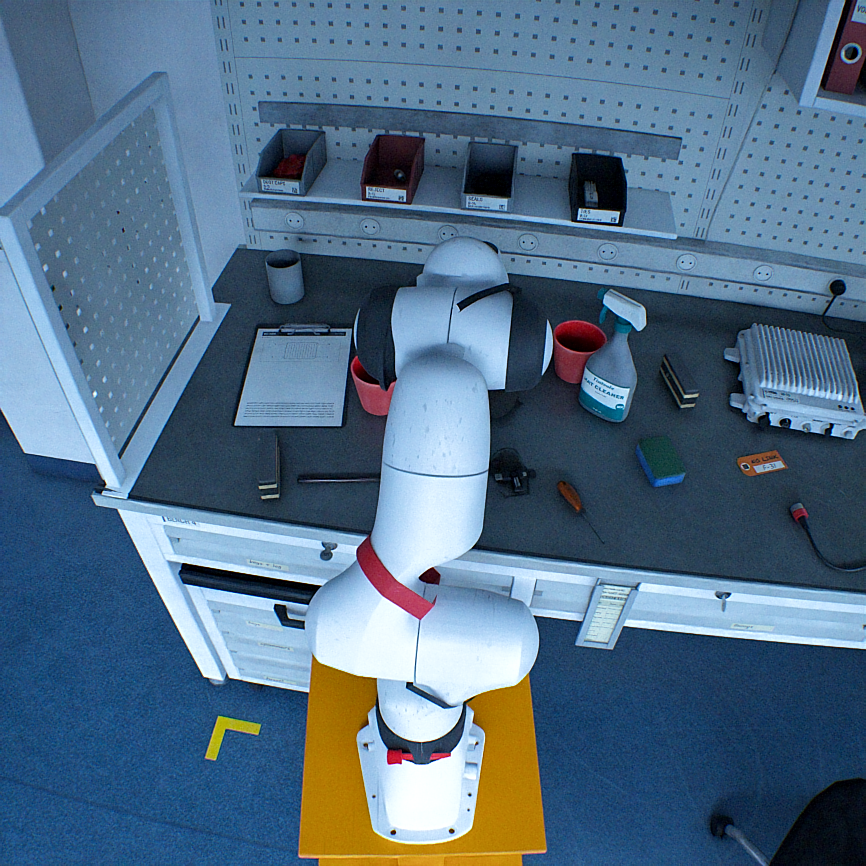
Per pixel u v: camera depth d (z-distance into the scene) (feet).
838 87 3.589
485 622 2.474
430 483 2.335
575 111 4.845
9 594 6.814
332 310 5.494
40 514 7.505
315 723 3.464
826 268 5.230
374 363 2.569
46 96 4.829
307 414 4.730
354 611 2.464
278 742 5.986
